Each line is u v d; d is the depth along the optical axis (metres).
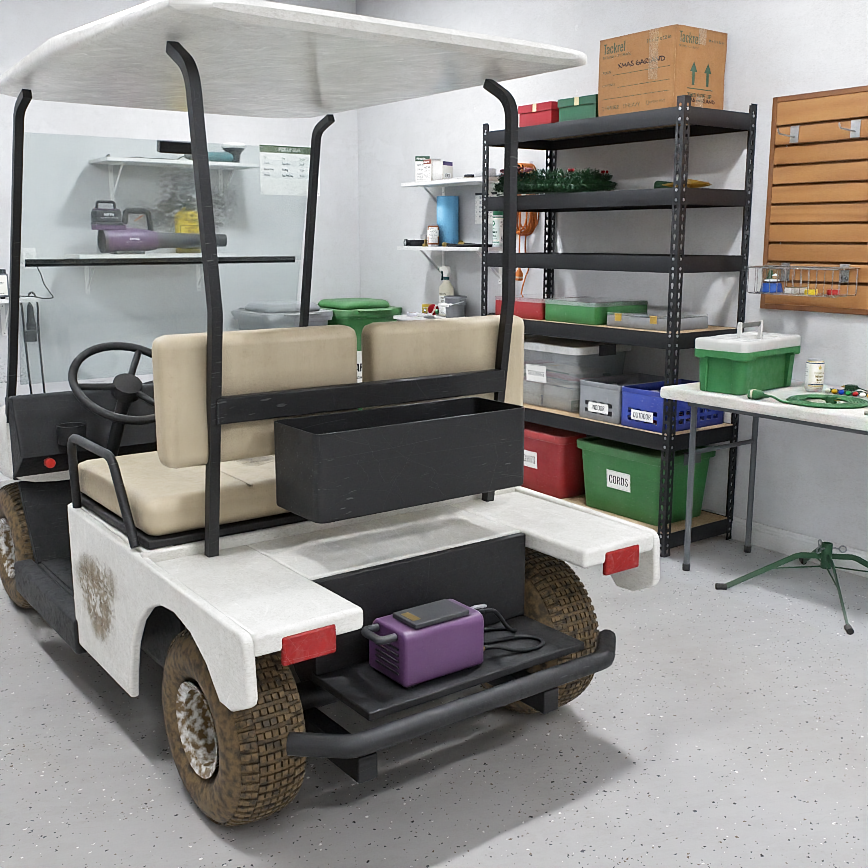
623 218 4.725
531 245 5.260
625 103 4.129
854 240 3.785
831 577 3.605
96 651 2.643
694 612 3.546
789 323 4.073
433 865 2.116
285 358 2.339
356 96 3.003
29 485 3.334
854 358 3.861
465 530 2.552
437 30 2.204
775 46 3.980
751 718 2.764
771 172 4.035
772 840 2.204
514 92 5.230
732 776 2.466
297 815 2.299
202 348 2.212
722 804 2.344
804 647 3.243
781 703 2.853
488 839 2.207
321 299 6.497
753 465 4.148
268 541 2.460
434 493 2.335
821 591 3.757
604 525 2.589
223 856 2.147
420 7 5.786
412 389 2.534
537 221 5.190
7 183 5.264
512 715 2.781
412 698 2.121
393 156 6.173
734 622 3.454
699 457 4.283
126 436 3.382
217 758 2.168
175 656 2.262
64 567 3.190
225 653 1.936
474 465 2.395
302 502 2.205
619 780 2.448
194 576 2.201
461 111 5.596
